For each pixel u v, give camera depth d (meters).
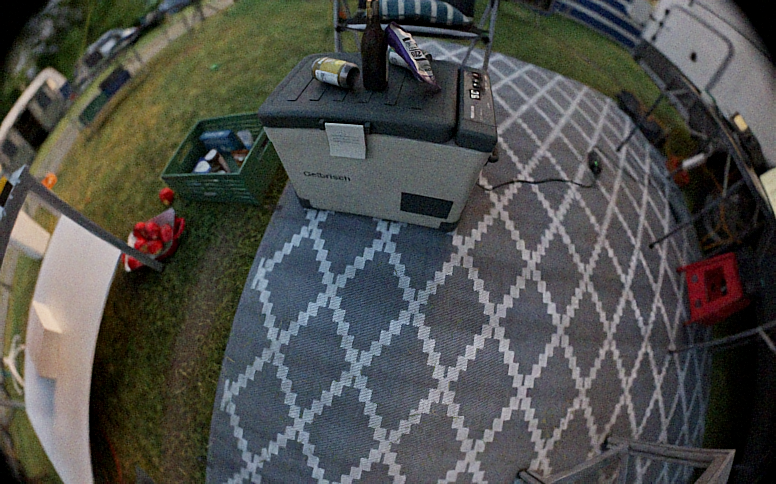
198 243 0.843
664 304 0.743
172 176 0.751
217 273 0.811
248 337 0.728
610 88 1.459
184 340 0.711
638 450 0.394
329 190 0.765
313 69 0.489
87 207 0.973
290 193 0.929
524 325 0.742
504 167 0.980
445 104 0.496
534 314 0.755
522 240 0.855
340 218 0.883
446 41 1.503
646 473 0.453
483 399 0.663
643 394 0.608
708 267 0.585
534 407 0.644
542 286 0.789
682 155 1.222
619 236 0.869
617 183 0.988
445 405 0.661
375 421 0.645
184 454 0.554
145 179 1.017
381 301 0.776
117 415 0.560
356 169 0.648
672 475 0.392
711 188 0.728
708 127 0.610
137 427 0.561
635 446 0.410
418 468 0.588
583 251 0.840
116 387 0.606
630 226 0.890
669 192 1.009
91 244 0.612
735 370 0.494
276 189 0.942
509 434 0.617
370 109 0.485
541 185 0.953
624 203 0.940
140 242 0.780
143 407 0.596
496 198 0.919
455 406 0.658
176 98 1.315
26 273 0.758
